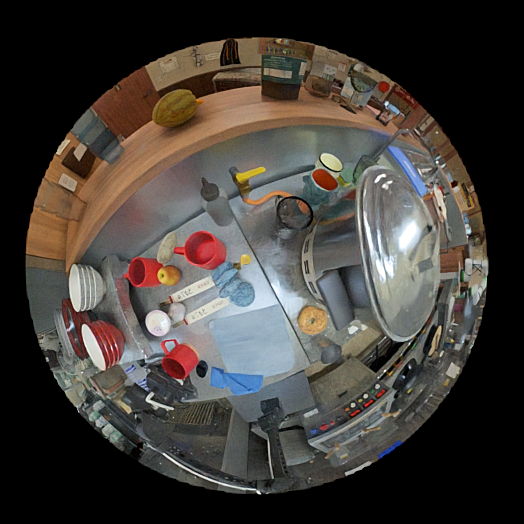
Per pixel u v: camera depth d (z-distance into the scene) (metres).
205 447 0.386
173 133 0.159
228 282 0.322
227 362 0.366
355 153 0.372
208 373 0.364
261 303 0.384
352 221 0.143
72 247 0.142
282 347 0.372
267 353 0.370
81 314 0.159
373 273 0.120
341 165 0.303
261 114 0.162
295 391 0.515
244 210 0.403
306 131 0.230
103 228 0.192
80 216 0.148
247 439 0.537
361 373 0.716
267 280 0.391
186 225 0.400
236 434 0.530
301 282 0.388
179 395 0.219
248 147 0.242
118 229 0.237
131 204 0.209
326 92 0.147
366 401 0.436
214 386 0.349
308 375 1.112
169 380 0.237
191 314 0.374
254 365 0.366
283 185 0.411
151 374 0.173
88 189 0.155
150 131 0.164
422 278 0.108
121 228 0.242
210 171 0.267
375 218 0.123
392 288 0.116
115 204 0.160
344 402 0.548
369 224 0.124
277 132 0.219
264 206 0.405
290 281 0.389
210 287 0.386
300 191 0.410
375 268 0.120
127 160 0.156
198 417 0.781
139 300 0.380
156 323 0.278
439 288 0.995
